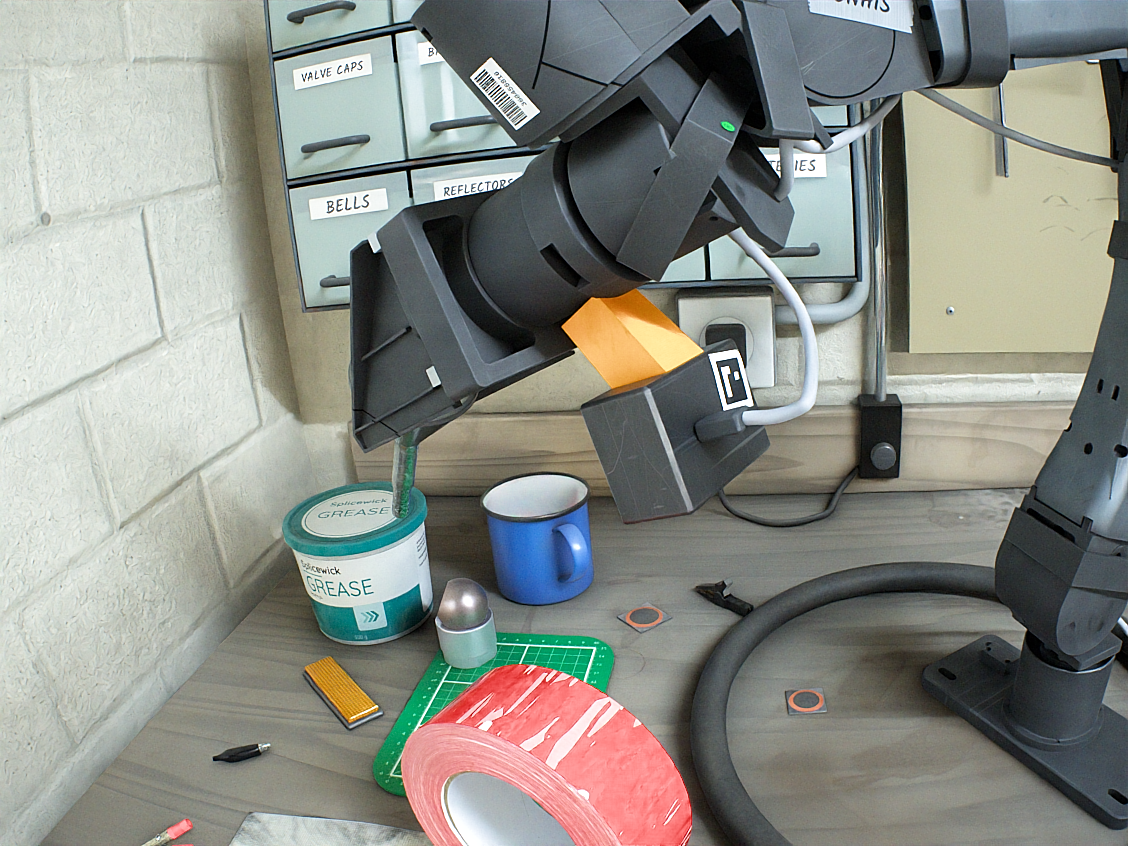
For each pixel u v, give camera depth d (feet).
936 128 2.096
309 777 1.571
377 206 2.114
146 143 2.090
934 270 2.239
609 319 0.986
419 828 1.424
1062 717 1.289
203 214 2.387
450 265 1.042
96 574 1.910
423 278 0.978
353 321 1.115
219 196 2.465
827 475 2.552
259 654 2.024
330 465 3.037
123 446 2.044
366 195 2.110
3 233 1.591
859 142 2.191
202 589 2.365
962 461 2.432
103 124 1.903
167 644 2.176
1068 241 2.102
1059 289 2.157
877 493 2.535
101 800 1.477
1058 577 1.191
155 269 2.171
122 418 2.042
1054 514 1.229
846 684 1.685
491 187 2.034
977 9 0.821
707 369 0.993
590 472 2.727
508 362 1.023
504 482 2.288
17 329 1.656
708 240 0.895
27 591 1.661
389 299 1.108
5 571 1.596
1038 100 1.985
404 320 1.103
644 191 0.840
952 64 0.849
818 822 1.324
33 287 1.702
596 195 0.876
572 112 0.793
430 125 1.942
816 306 2.400
